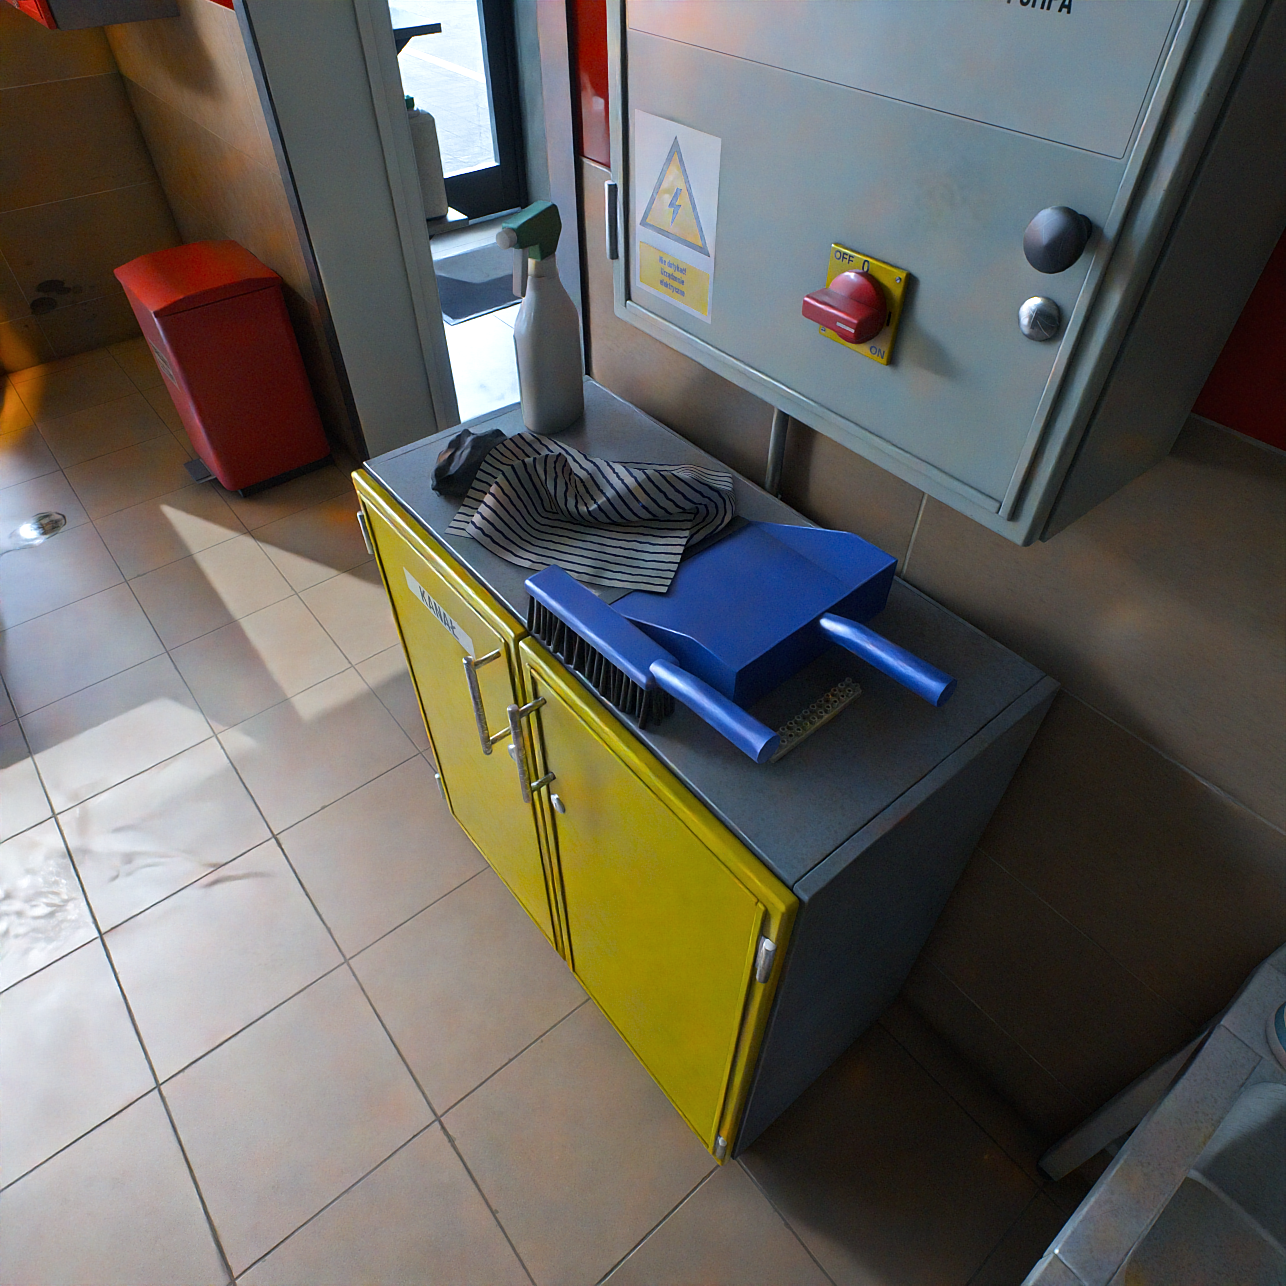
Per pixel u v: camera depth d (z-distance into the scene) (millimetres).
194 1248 1144
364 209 1955
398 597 1124
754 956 712
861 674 796
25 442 2510
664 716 760
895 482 889
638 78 654
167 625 1975
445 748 1329
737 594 868
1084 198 446
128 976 1401
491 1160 1216
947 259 522
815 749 735
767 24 545
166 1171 1206
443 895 1502
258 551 2162
